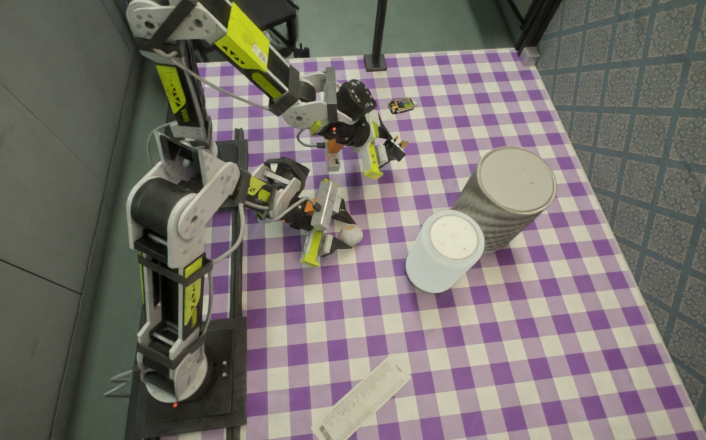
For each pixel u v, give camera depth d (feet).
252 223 2.702
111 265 5.037
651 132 2.394
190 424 2.053
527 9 6.909
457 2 7.842
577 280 2.606
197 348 1.780
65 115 4.541
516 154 2.171
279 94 1.929
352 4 7.678
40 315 3.919
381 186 2.884
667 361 2.387
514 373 2.318
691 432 2.211
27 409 3.667
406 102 3.218
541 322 2.466
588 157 2.961
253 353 2.310
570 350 2.393
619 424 2.215
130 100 6.141
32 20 4.109
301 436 2.124
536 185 2.081
